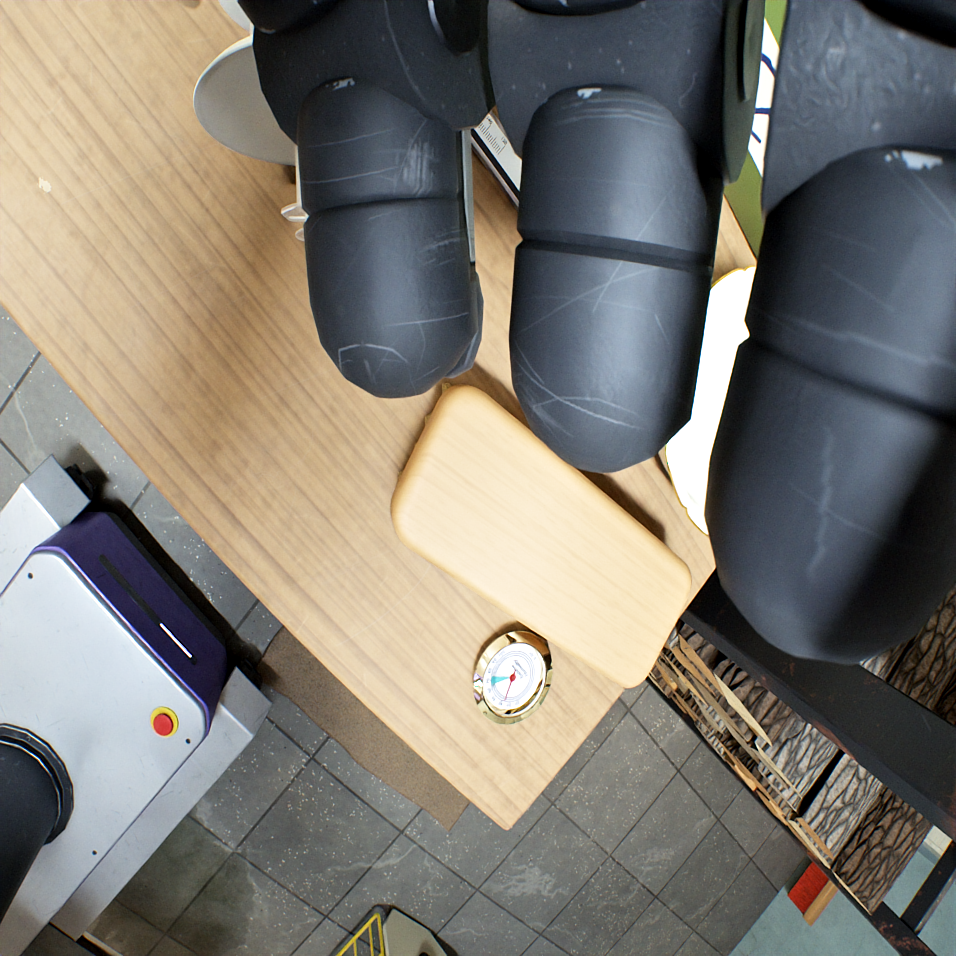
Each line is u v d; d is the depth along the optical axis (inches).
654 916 62.56
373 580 9.87
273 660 42.74
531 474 8.59
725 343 10.63
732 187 10.06
